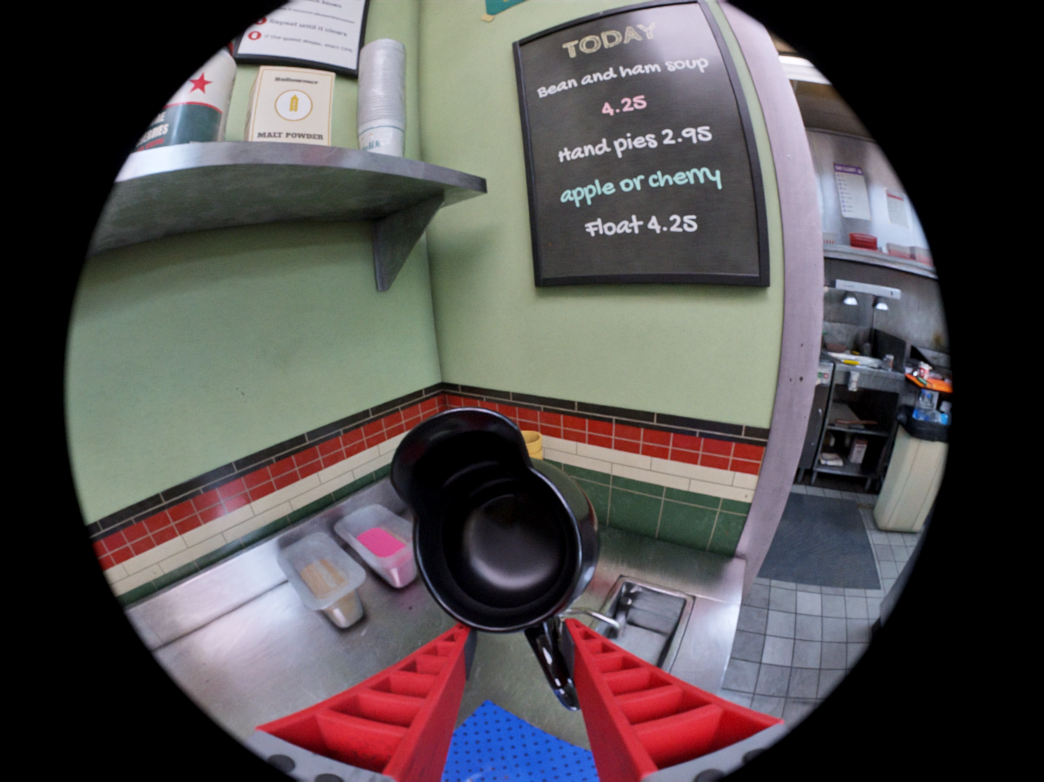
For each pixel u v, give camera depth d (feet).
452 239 2.279
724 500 1.618
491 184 1.956
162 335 1.094
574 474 2.213
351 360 2.079
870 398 5.404
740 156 1.073
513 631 0.297
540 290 1.989
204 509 1.314
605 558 1.826
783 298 1.203
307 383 1.842
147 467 1.044
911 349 4.553
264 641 1.176
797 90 3.139
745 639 3.042
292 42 1.070
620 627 1.149
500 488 0.653
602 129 1.409
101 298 0.747
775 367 1.310
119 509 0.863
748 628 3.192
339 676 1.084
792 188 0.995
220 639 1.083
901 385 3.795
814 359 1.164
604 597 1.543
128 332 0.923
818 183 4.849
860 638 1.974
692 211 1.312
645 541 1.909
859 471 4.860
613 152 1.427
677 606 1.459
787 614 3.119
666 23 0.927
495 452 0.386
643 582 1.584
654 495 1.889
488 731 0.881
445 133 2.029
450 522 0.613
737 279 1.273
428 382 2.654
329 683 1.034
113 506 0.831
